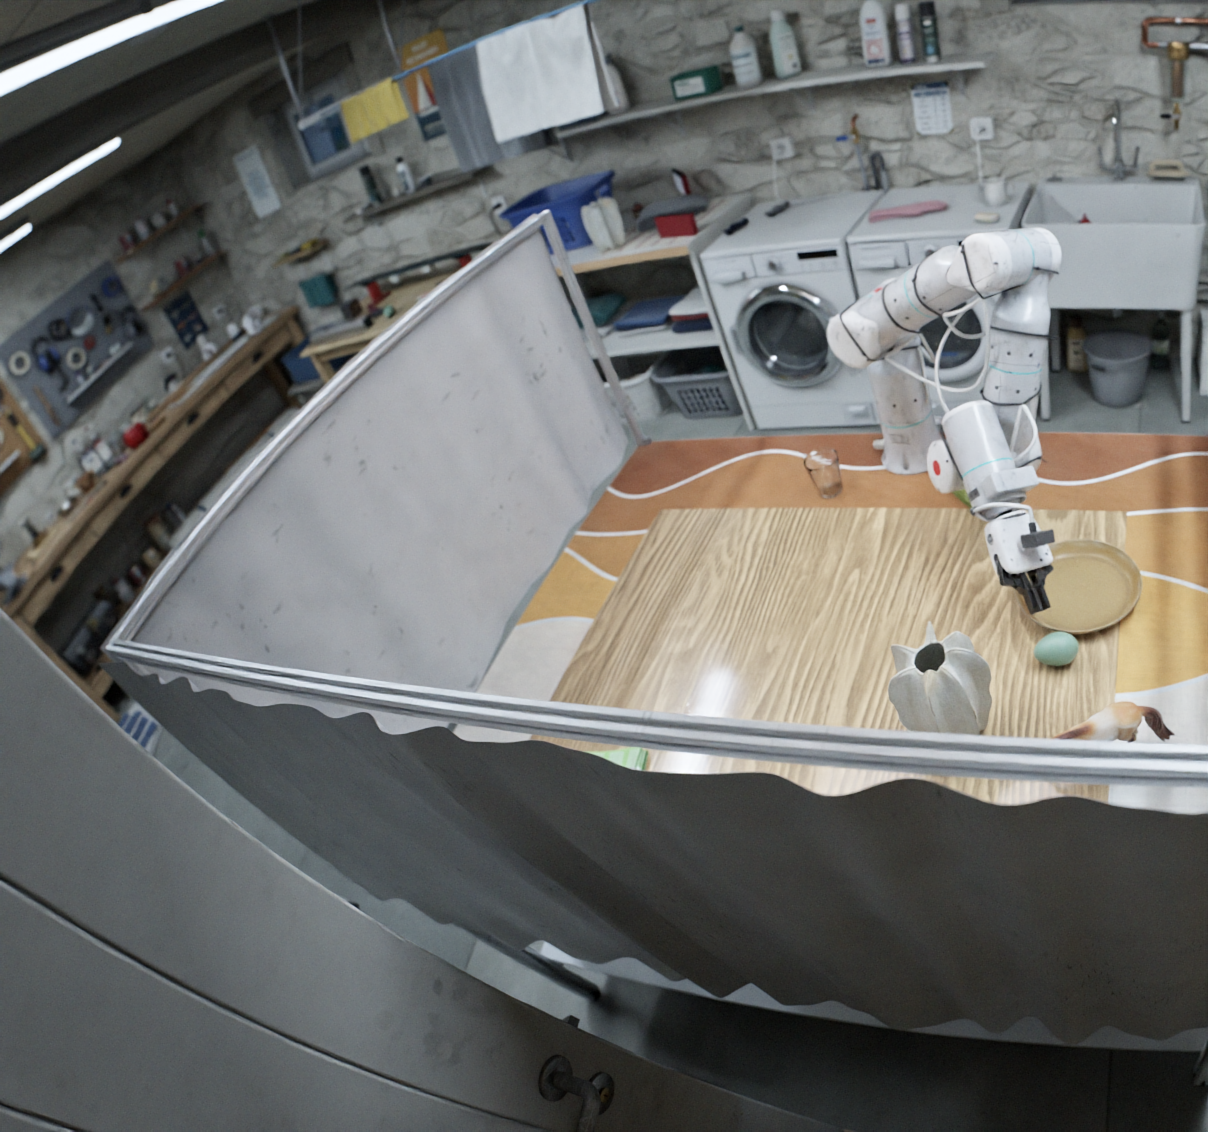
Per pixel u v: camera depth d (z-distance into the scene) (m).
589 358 1.665
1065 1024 0.850
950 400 3.041
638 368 3.553
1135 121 2.687
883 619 1.437
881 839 0.491
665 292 3.233
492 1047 0.534
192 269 2.409
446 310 1.166
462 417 1.250
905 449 1.696
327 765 0.541
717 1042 1.549
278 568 0.841
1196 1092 1.514
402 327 1.028
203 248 2.510
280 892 0.341
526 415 1.438
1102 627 1.381
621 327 2.930
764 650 1.388
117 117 0.749
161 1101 0.203
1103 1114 1.484
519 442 1.438
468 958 1.608
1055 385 3.333
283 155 2.334
